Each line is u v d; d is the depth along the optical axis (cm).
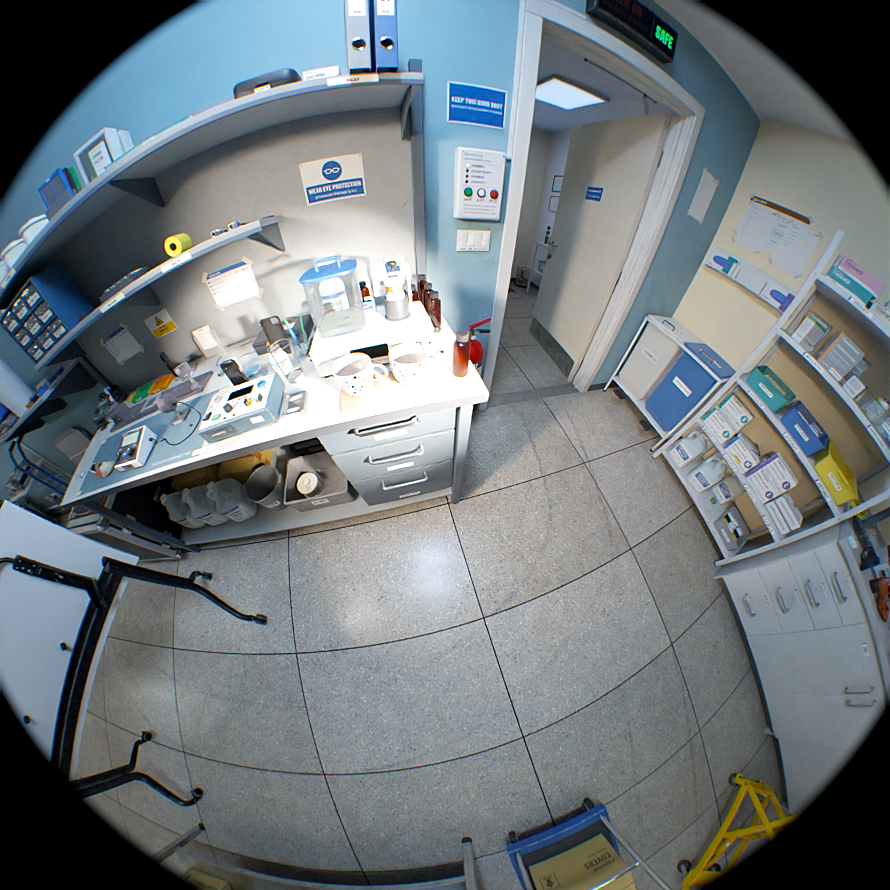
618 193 86.2
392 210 62.8
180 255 33.8
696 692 59.8
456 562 116.5
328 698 72.7
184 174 25.2
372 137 40.3
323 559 113.9
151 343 59.5
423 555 118.3
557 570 112.9
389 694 77.2
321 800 37.8
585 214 118.4
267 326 62.0
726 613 82.5
